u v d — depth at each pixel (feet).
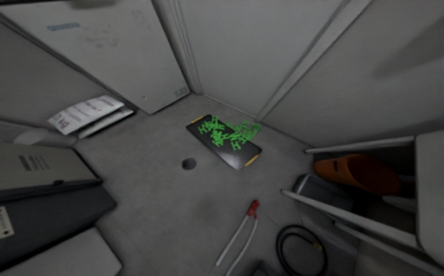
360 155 1.906
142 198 2.196
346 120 1.753
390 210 1.864
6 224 1.147
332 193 2.248
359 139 1.917
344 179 1.796
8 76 2.022
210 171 2.495
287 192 2.073
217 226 1.961
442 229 0.671
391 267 1.473
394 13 0.830
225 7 1.478
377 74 1.144
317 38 1.206
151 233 1.906
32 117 2.580
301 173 2.478
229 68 2.336
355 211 2.091
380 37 0.950
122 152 2.745
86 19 1.419
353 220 1.046
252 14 1.387
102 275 1.470
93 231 1.844
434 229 0.691
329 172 2.115
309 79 1.540
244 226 1.963
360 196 2.230
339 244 1.839
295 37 1.349
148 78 2.511
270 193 2.254
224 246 1.820
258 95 2.546
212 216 2.040
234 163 2.011
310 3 1.079
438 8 0.736
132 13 1.659
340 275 1.652
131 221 1.995
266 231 1.926
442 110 1.110
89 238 1.734
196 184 2.343
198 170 2.506
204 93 3.951
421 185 0.868
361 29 0.968
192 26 1.980
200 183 2.354
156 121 3.307
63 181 1.700
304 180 2.143
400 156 1.769
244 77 2.320
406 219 1.672
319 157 2.692
